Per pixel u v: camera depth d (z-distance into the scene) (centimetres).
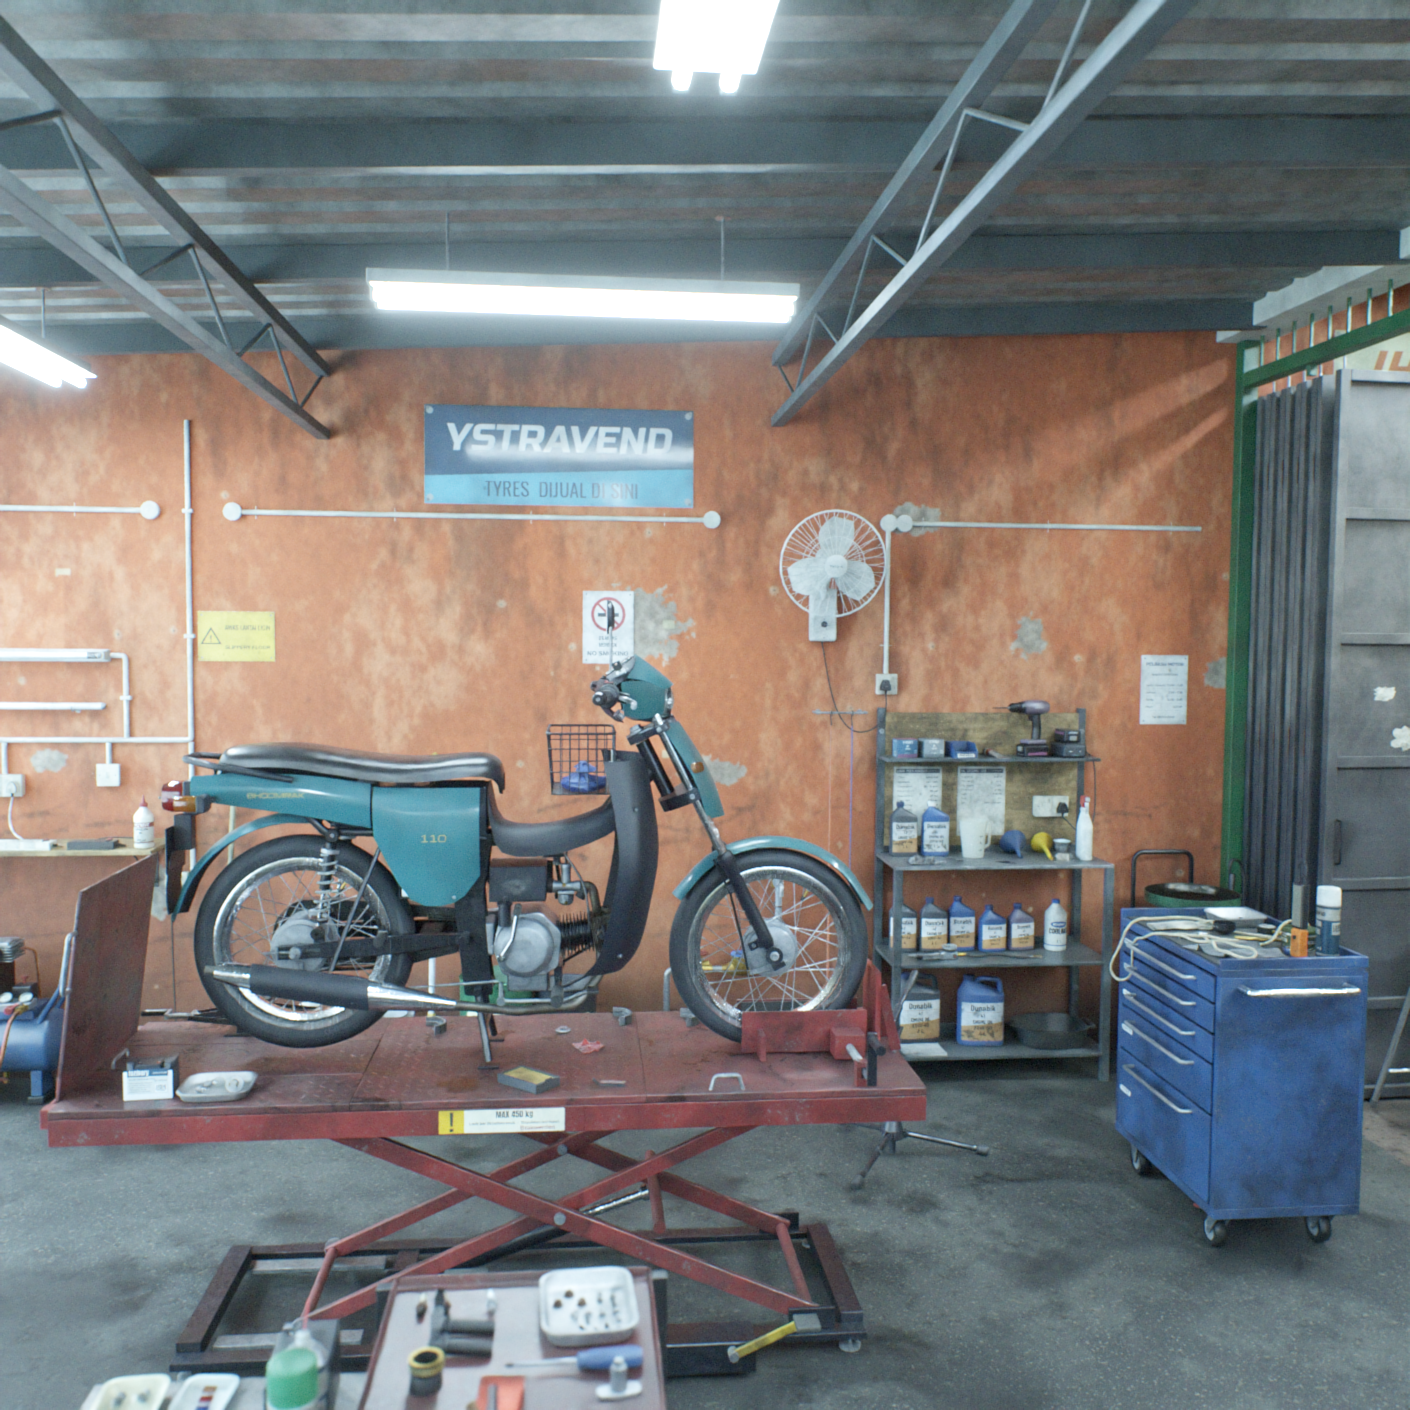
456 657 516.7
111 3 239.4
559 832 328.3
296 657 510.4
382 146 297.5
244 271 383.7
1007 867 507.0
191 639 504.3
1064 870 547.5
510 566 516.8
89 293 426.6
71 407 496.4
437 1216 392.0
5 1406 294.4
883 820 534.7
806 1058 334.0
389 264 387.8
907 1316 336.7
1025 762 539.6
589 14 249.1
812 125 307.1
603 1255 368.3
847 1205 402.0
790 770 533.1
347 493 508.7
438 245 388.9
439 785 338.4
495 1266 361.4
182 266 381.8
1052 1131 463.6
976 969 546.1
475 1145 446.5
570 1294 192.7
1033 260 407.5
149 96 277.5
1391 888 492.6
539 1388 170.2
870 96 293.6
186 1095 297.4
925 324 497.8
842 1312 324.5
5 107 279.7
